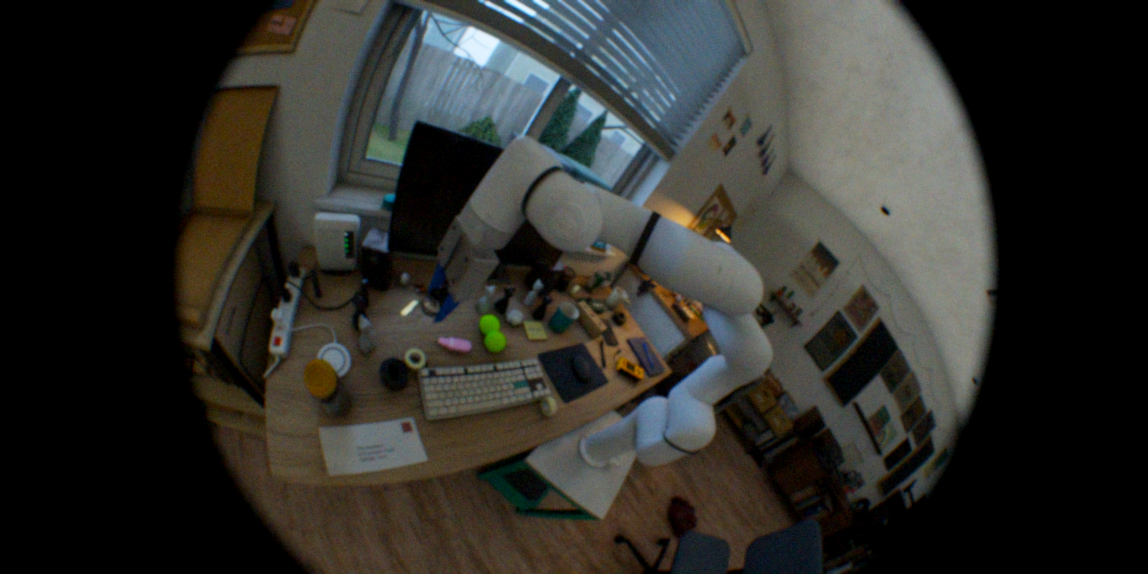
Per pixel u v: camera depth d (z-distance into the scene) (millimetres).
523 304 886
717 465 1498
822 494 826
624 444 483
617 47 591
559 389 670
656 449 363
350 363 341
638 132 867
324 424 200
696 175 1234
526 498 697
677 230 276
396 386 372
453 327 624
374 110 402
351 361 346
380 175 546
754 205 2129
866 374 1137
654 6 459
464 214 257
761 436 1948
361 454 221
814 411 1466
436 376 466
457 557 359
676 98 846
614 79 656
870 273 1300
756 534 810
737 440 1915
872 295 1260
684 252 256
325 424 202
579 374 737
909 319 788
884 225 922
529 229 650
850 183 1120
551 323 866
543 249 735
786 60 737
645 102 812
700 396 381
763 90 935
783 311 2097
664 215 1359
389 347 446
